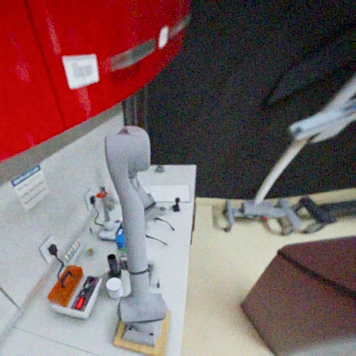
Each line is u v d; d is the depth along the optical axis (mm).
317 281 949
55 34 240
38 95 212
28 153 597
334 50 1758
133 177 556
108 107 369
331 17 1740
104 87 347
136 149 299
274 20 1739
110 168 316
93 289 626
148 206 697
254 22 1745
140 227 368
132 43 454
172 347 513
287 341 1151
